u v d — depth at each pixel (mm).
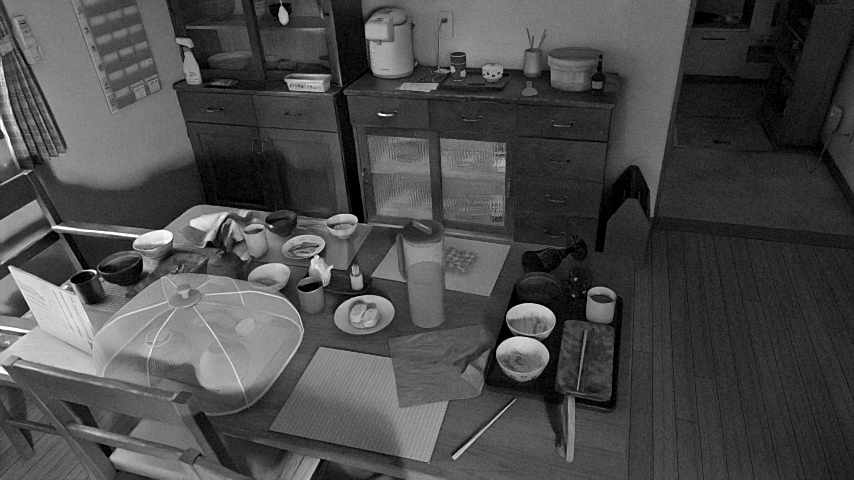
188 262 1752
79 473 1983
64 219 2563
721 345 2338
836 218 3088
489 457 1131
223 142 3097
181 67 3133
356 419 1223
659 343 2366
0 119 2180
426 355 1376
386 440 1174
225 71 2993
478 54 2899
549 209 2744
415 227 1364
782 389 2131
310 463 1969
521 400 1247
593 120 2460
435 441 1166
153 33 2919
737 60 4810
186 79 2993
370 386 1300
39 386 1214
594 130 2481
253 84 2944
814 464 1866
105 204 2763
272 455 1472
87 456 1405
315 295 1489
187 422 1120
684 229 3069
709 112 4441
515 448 1145
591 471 1093
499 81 2694
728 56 4814
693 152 3861
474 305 1526
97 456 1434
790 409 2054
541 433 1172
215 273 1621
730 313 2497
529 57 2690
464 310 1511
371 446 1164
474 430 1187
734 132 4102
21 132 2254
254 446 1498
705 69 4917
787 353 2282
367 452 1156
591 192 2635
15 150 2255
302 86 2863
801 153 3764
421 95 2627
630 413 2076
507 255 1707
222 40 3263
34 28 2330
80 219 2641
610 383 1229
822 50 3538
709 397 2118
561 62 2485
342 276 1651
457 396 1262
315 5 2991
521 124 2565
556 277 1486
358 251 1769
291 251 1774
